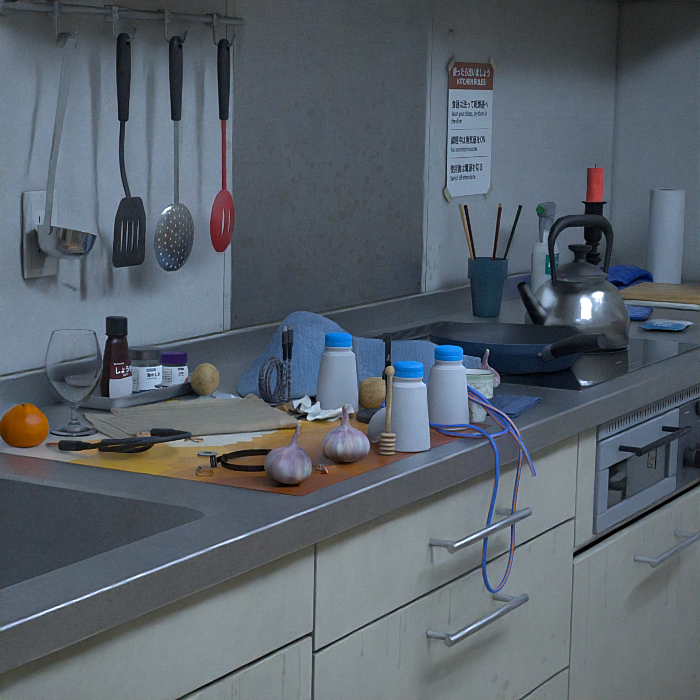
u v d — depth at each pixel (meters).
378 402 2.537
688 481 3.154
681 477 3.117
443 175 3.635
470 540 2.268
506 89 3.865
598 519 2.771
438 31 3.558
